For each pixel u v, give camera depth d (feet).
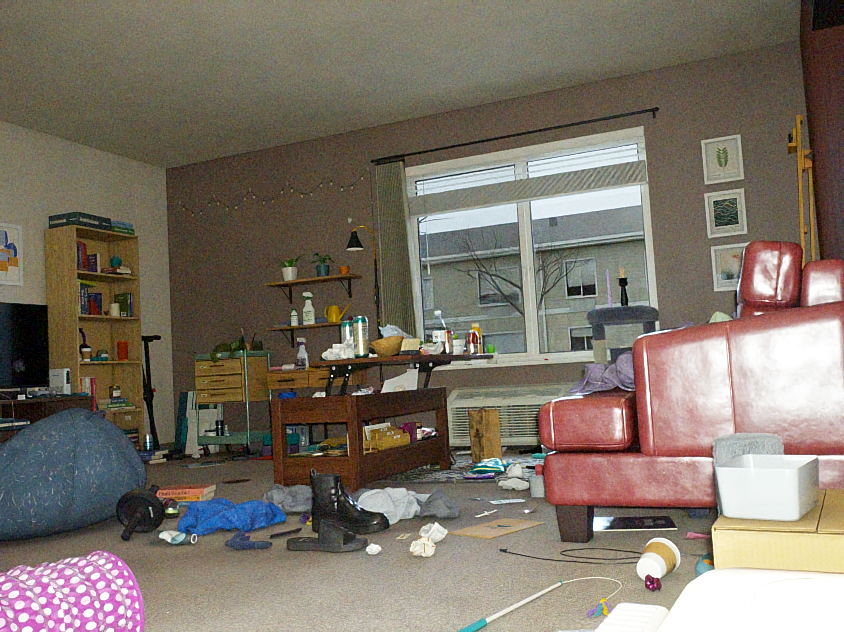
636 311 15.504
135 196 21.713
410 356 11.162
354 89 17.432
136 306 20.115
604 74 17.394
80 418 10.149
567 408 7.974
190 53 15.061
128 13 13.323
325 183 20.617
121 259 20.070
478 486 12.238
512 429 17.422
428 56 15.853
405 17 14.065
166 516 10.850
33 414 16.854
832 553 3.469
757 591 1.098
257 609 6.263
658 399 7.562
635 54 16.363
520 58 16.225
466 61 16.220
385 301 19.480
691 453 7.437
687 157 16.895
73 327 18.315
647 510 9.476
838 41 8.082
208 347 21.973
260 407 21.171
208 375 20.294
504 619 5.658
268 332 21.164
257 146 21.214
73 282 18.374
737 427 7.271
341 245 20.341
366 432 12.618
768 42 16.134
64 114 17.951
